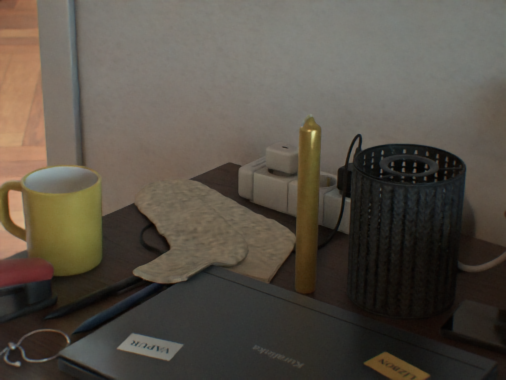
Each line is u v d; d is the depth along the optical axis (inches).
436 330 42.24
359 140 49.47
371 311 43.33
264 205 52.79
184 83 60.23
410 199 41.03
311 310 41.90
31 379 38.90
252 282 43.97
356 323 41.02
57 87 66.32
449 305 43.79
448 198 41.51
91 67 64.69
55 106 66.96
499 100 48.30
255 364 38.34
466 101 49.37
